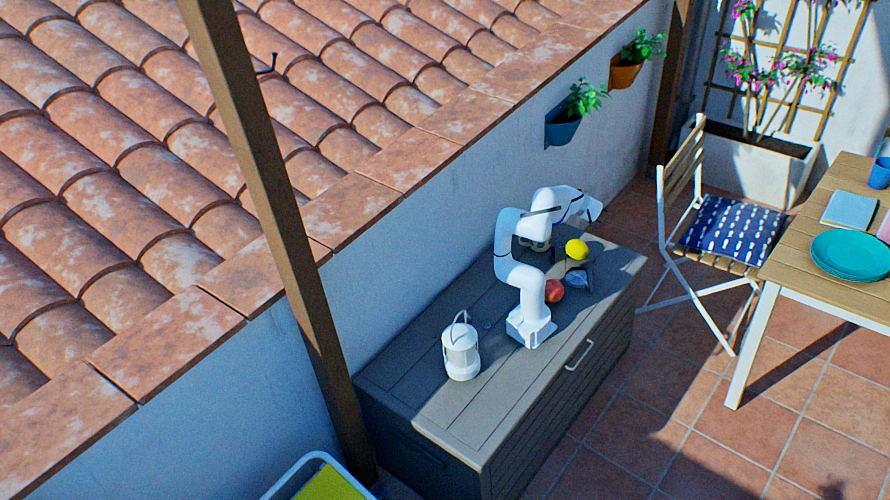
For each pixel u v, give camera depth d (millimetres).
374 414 2305
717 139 3520
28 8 2992
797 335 2942
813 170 3552
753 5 3115
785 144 3473
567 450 2603
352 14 3373
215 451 1886
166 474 1774
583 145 3089
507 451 2157
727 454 2561
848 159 2600
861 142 3333
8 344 2179
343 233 1960
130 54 2977
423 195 2207
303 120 2905
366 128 2973
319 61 3213
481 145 2378
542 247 2594
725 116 3666
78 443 1507
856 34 3054
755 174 3507
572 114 2748
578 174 3174
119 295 2288
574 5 3761
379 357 2301
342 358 1976
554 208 2020
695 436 2619
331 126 2898
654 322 3036
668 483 2490
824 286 2150
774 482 2476
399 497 2509
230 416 1878
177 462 1787
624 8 2900
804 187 3635
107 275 2329
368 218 2003
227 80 1312
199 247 2470
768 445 2580
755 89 3399
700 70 3602
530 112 2571
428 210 2265
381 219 2075
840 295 2120
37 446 1510
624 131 3428
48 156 2564
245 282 1836
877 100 3186
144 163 2630
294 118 2913
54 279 2320
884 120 3218
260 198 1525
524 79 2537
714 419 2668
